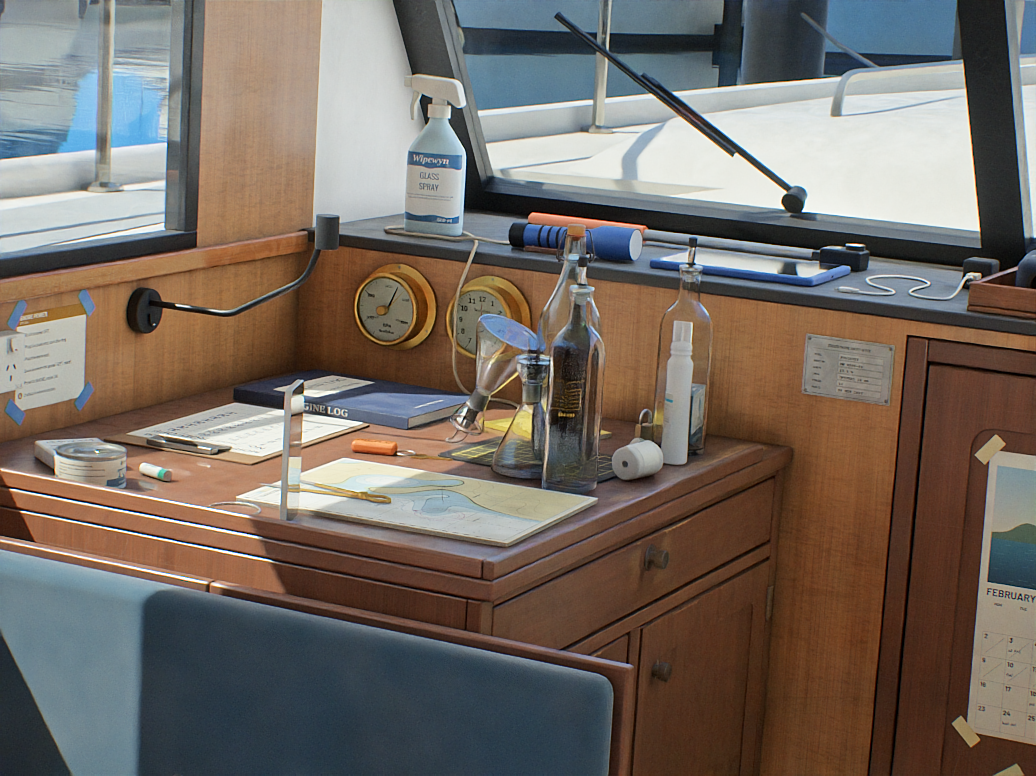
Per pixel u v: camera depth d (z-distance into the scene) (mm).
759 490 3439
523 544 2778
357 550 2772
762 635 3524
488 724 2578
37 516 2975
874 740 3509
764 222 3956
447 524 2914
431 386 3765
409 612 2752
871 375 3438
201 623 2729
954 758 3460
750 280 3553
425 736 2616
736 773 3514
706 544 3287
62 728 2841
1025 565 3373
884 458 3447
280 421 3443
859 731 3522
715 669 3382
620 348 3610
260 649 2698
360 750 2656
